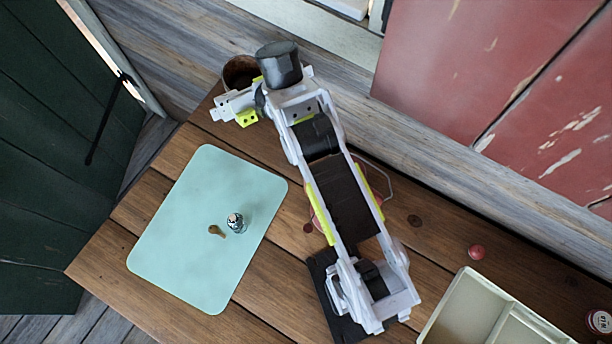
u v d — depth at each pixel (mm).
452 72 447
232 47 948
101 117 1539
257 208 968
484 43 389
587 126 403
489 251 930
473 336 804
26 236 1241
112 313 1576
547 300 890
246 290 900
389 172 1005
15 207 1180
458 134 539
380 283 510
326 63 796
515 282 904
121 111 1673
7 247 1172
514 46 372
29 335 1548
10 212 1164
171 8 953
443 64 444
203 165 1011
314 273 903
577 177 476
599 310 862
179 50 1144
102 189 1618
